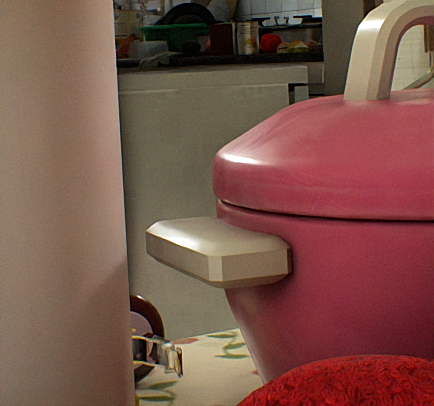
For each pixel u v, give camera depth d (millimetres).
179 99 3071
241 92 3066
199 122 3075
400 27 417
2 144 366
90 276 385
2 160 366
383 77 416
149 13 5561
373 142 374
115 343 397
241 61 4020
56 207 375
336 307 373
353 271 368
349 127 387
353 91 426
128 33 5078
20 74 367
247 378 522
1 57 364
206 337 601
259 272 378
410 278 359
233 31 4300
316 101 436
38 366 374
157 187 3093
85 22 382
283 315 392
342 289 371
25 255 370
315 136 392
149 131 3081
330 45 3603
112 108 399
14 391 372
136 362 499
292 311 388
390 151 367
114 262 397
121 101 3076
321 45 3812
